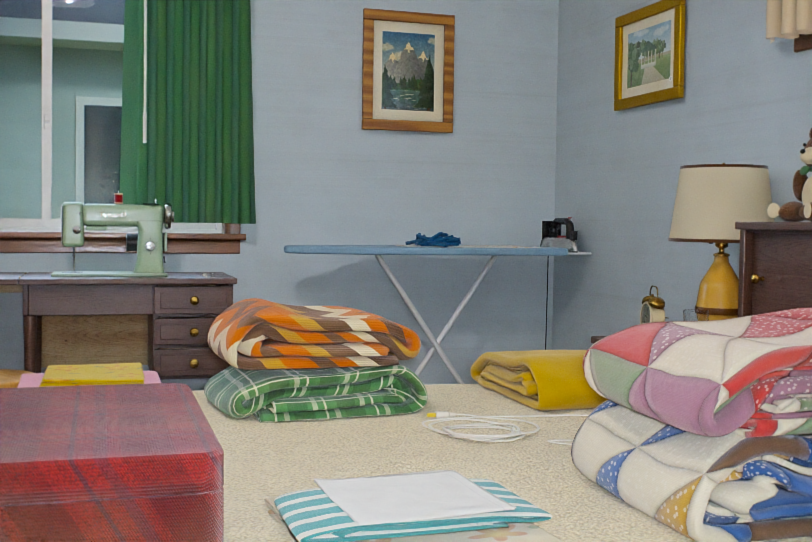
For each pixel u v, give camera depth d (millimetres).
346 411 1963
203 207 3925
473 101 4319
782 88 2964
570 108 4306
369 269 4215
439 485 1274
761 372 1203
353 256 4192
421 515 1136
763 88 3049
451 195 4308
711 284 2941
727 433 1207
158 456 1002
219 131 3931
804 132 2870
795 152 2908
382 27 4164
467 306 4352
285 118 4082
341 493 1230
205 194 3863
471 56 4308
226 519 1278
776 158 2990
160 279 3505
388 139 4214
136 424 1151
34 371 3443
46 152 3919
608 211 3983
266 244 4081
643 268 3726
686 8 3451
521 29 4371
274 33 4054
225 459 1615
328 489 1242
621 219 3884
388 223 4230
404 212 4249
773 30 2843
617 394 1385
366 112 4145
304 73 4097
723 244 2960
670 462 1271
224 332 1952
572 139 4288
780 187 2973
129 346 3890
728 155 3220
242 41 3873
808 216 2488
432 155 4275
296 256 4120
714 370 1237
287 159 4092
